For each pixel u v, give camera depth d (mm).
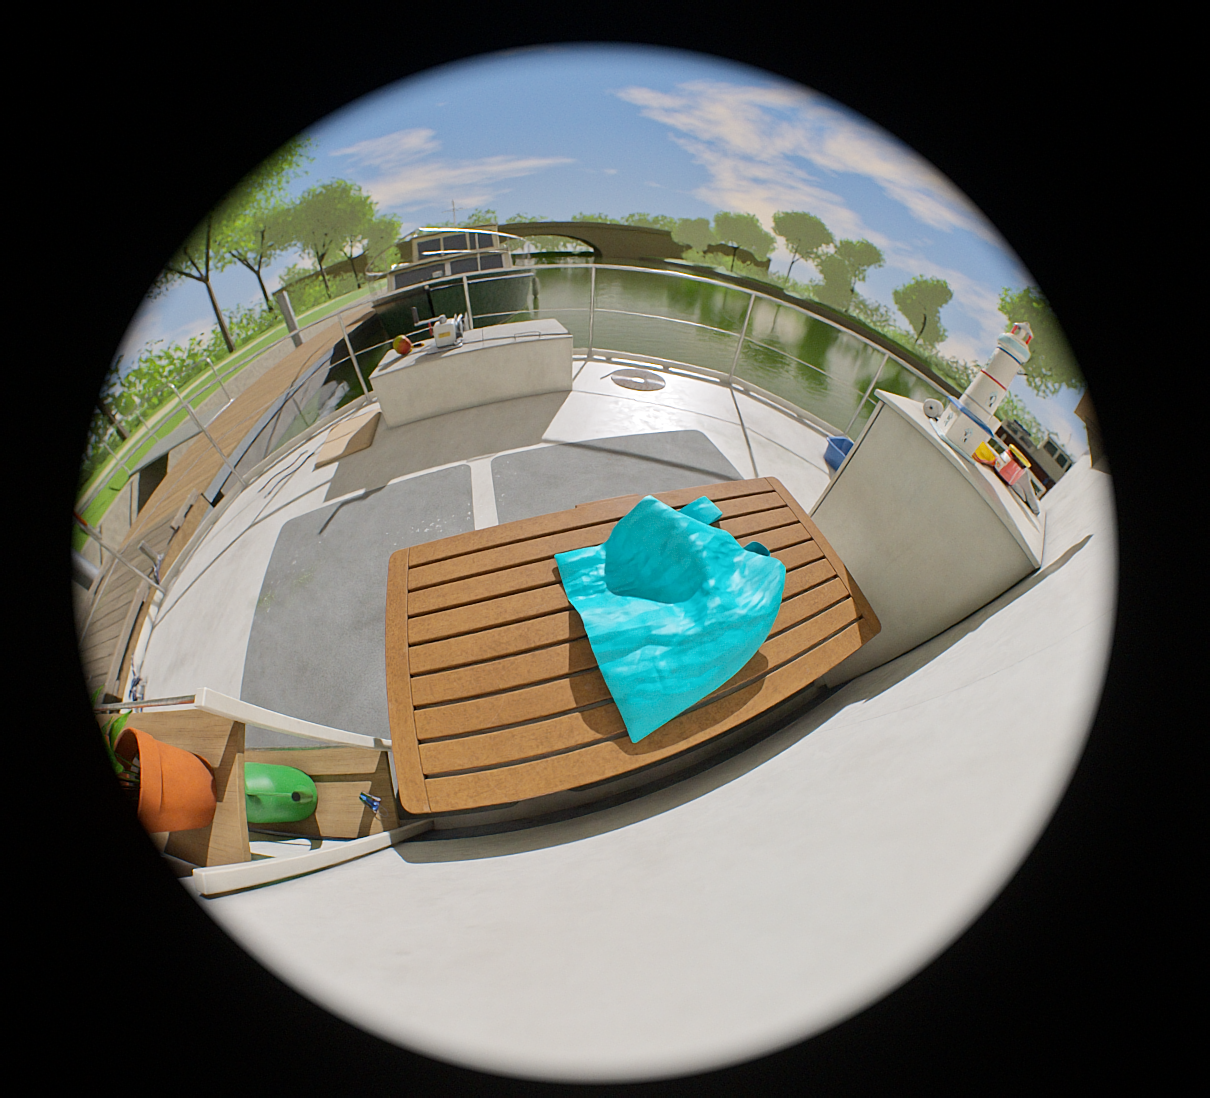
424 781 325
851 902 60
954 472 325
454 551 541
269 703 652
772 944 60
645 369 2041
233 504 1202
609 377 1909
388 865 269
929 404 401
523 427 1501
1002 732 76
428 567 519
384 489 1231
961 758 93
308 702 688
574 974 73
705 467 1369
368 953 72
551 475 1284
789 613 493
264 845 248
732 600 438
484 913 150
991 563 279
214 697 176
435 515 1142
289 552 1011
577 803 635
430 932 114
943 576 386
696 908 113
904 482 441
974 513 301
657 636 409
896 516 480
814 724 467
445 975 68
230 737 196
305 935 67
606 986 62
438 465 1322
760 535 593
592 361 2090
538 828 466
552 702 405
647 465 1349
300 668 745
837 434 1705
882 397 421
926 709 196
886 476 481
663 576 485
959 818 57
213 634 737
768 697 410
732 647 398
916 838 69
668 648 396
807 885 90
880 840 88
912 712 217
